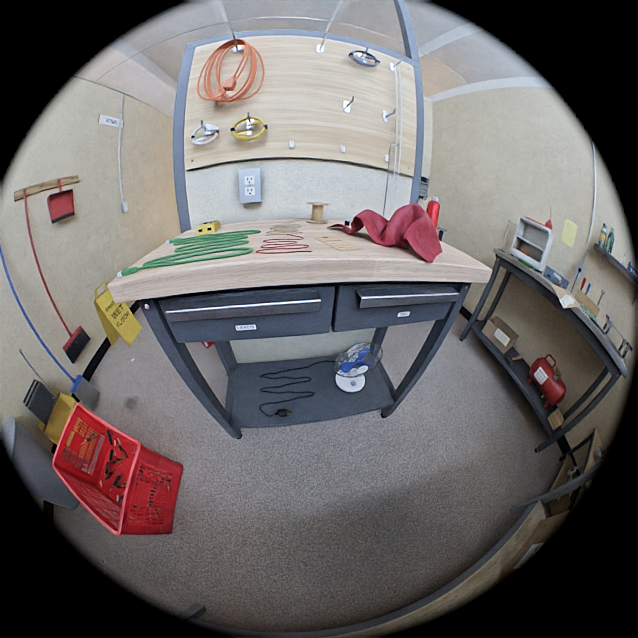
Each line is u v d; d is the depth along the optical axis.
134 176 1.222
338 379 0.877
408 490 0.535
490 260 1.246
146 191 1.549
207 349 1.278
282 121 0.408
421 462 0.643
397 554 0.260
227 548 0.297
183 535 0.285
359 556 0.292
